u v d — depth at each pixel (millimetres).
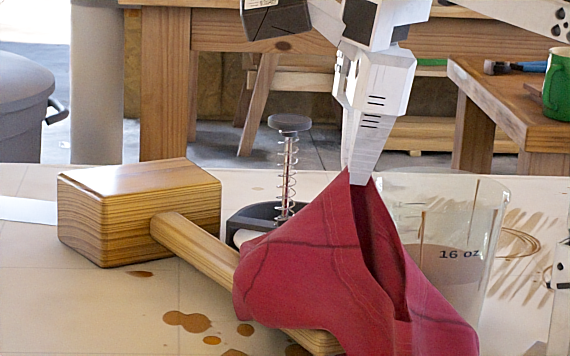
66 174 954
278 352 797
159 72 2122
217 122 4512
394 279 762
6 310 839
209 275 861
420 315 751
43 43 5818
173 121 2153
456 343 755
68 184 944
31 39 5901
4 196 1079
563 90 1626
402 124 4266
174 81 2130
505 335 844
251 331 827
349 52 753
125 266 931
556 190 1191
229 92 4510
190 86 4163
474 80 1895
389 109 745
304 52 2146
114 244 919
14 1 7001
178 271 927
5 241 971
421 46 2162
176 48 2111
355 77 748
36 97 2004
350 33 738
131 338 806
